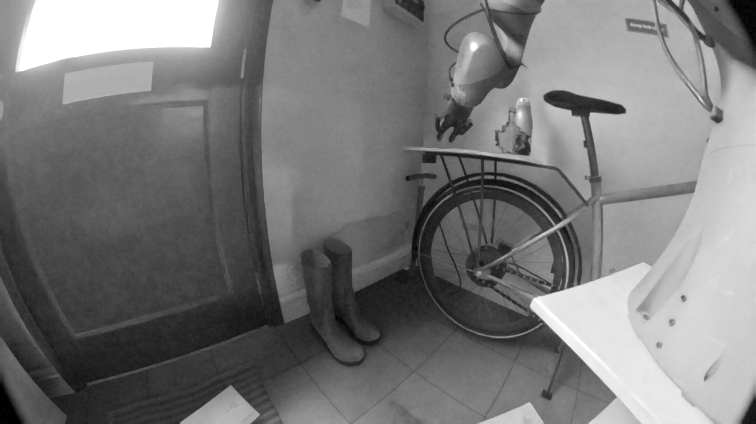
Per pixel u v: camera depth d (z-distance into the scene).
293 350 0.753
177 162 0.489
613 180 0.611
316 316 0.784
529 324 0.684
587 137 0.462
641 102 0.442
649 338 0.088
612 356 0.096
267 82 0.606
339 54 0.747
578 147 0.695
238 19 0.453
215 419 0.408
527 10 0.279
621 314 0.134
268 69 0.591
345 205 0.994
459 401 0.576
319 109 0.773
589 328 0.129
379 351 0.794
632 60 0.409
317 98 0.753
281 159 0.730
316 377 0.653
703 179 0.068
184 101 0.446
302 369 0.676
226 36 0.454
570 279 0.559
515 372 0.659
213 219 0.612
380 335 0.846
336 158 0.893
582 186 0.716
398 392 0.620
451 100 0.590
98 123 0.275
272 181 0.729
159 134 0.425
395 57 0.943
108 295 0.367
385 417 0.531
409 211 1.348
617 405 0.124
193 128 0.496
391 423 0.511
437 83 1.103
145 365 0.456
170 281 0.534
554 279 0.610
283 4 0.523
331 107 0.806
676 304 0.075
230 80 0.521
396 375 0.688
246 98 0.568
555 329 0.146
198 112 0.491
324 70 0.731
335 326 0.784
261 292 0.785
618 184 0.597
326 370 0.687
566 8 0.516
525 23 0.309
